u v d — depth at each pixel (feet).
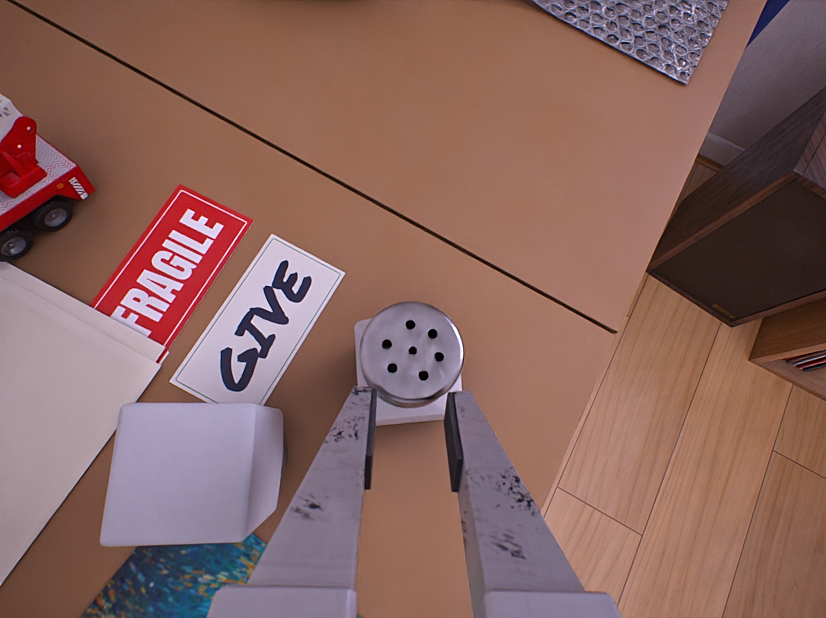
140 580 0.768
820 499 3.368
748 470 3.374
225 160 0.974
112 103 0.983
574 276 0.979
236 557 0.788
